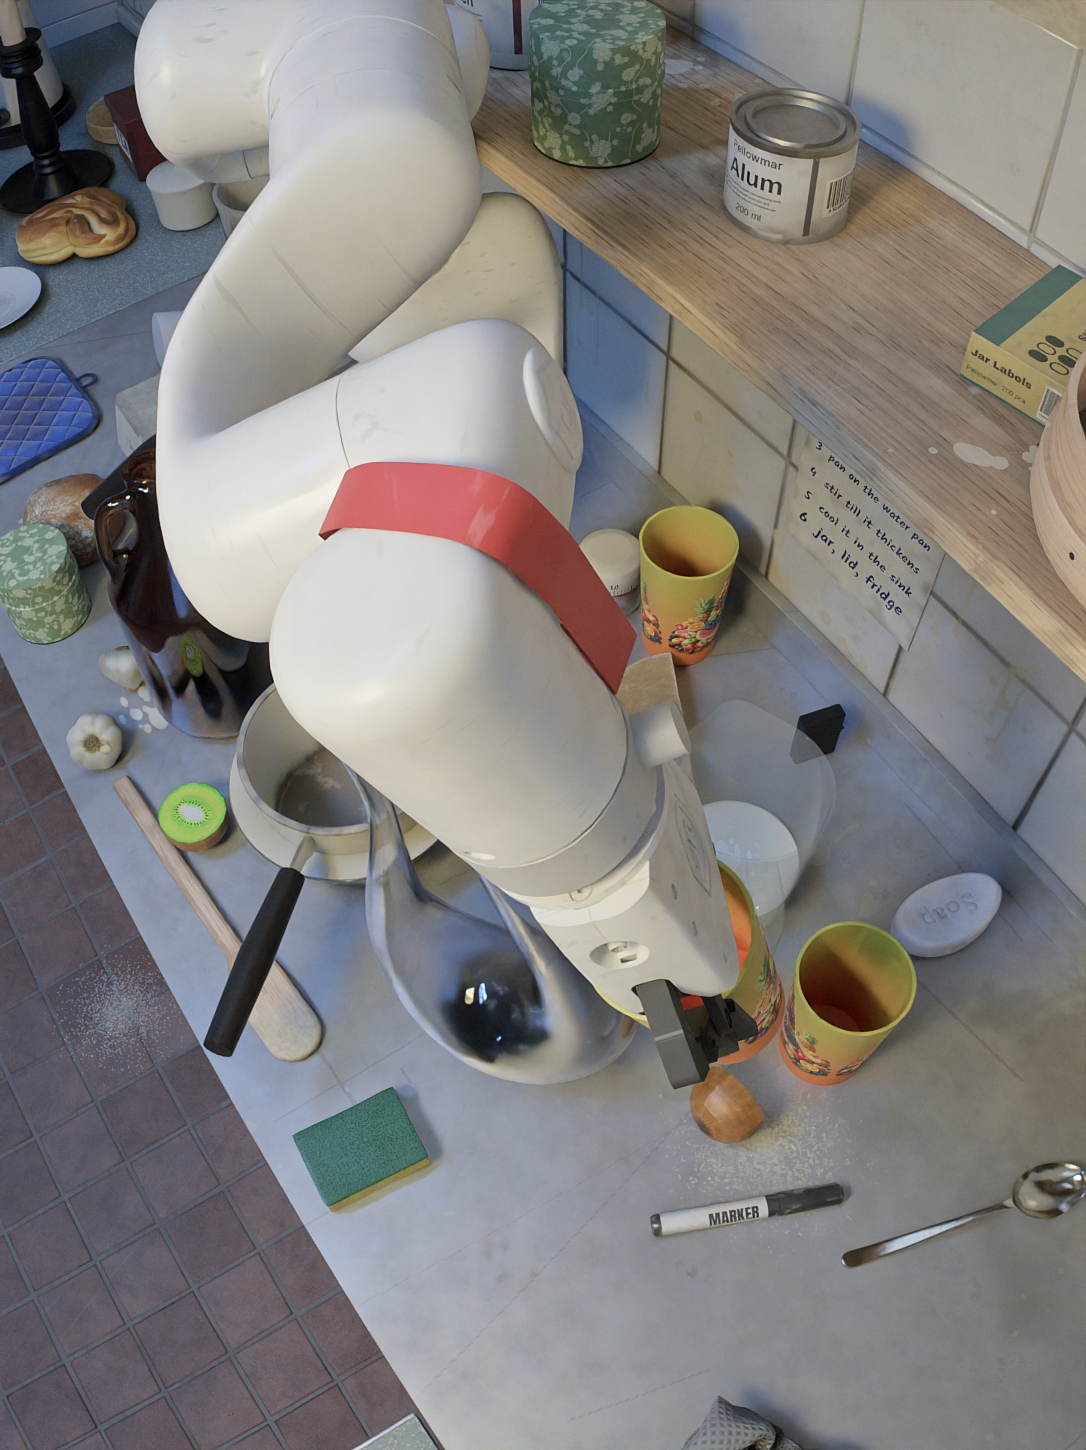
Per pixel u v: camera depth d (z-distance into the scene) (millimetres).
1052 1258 819
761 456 1019
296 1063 919
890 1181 858
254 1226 1686
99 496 978
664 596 1036
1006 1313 800
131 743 1081
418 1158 855
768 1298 816
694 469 1121
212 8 491
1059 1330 790
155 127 516
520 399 376
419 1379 791
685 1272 828
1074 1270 813
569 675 375
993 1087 894
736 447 1044
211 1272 1649
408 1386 788
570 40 648
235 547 394
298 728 1029
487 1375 792
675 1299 818
